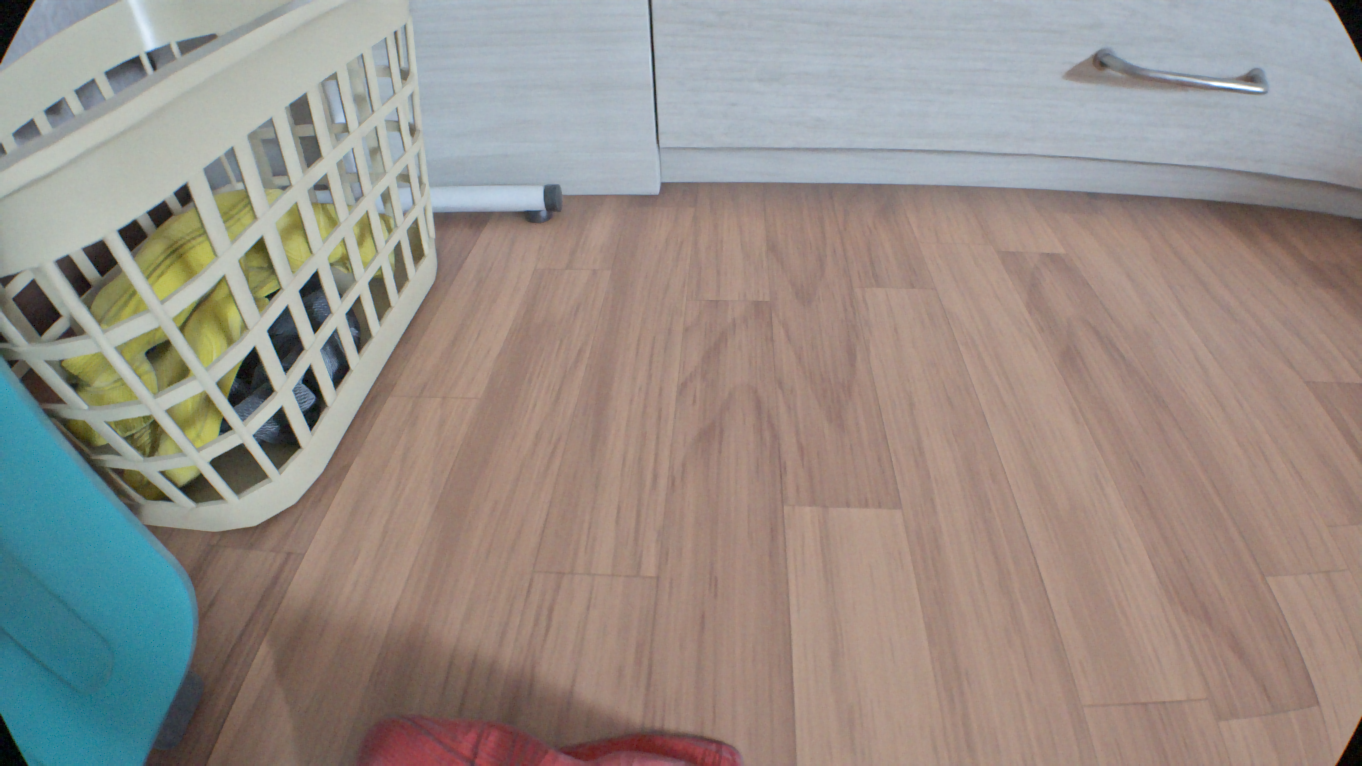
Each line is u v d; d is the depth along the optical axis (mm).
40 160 172
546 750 240
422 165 508
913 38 535
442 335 497
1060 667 294
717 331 491
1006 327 484
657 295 528
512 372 463
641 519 367
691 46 554
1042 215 610
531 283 546
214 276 276
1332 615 296
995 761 266
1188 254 558
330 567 348
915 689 292
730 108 590
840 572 338
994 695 287
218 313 378
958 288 523
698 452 402
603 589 335
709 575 340
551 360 472
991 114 574
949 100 569
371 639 317
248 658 308
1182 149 575
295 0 301
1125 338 471
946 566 338
